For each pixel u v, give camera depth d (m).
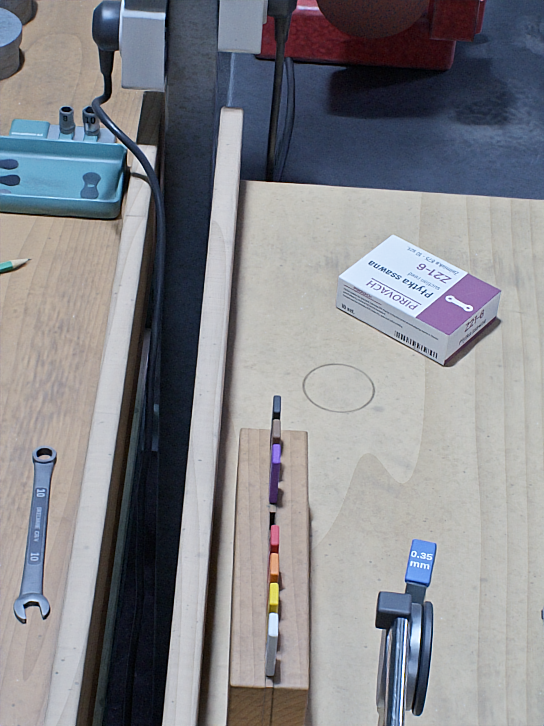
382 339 1.280
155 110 1.434
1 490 1.197
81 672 0.998
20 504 1.188
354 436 1.200
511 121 1.580
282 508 1.054
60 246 1.403
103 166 1.485
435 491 1.165
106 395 1.173
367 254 1.305
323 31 1.607
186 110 1.385
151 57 1.333
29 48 1.624
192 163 1.419
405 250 1.312
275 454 1.038
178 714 0.930
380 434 1.204
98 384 1.182
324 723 1.017
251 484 1.068
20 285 1.363
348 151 1.529
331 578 1.102
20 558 1.151
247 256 1.344
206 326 1.171
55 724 0.969
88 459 1.126
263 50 1.623
